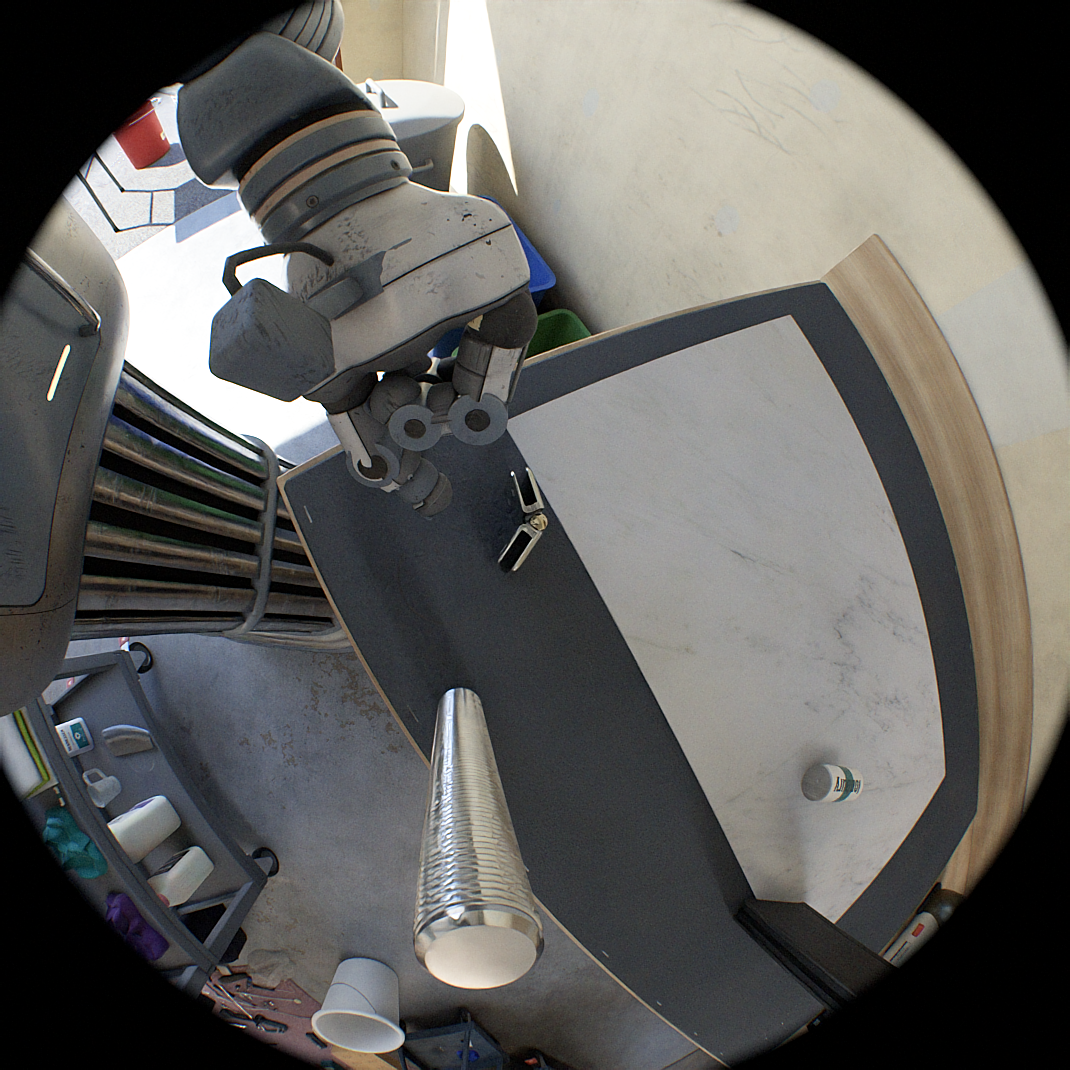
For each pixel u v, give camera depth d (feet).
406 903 2.872
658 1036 2.844
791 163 1.024
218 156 0.198
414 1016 2.497
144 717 2.192
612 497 0.838
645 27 0.936
